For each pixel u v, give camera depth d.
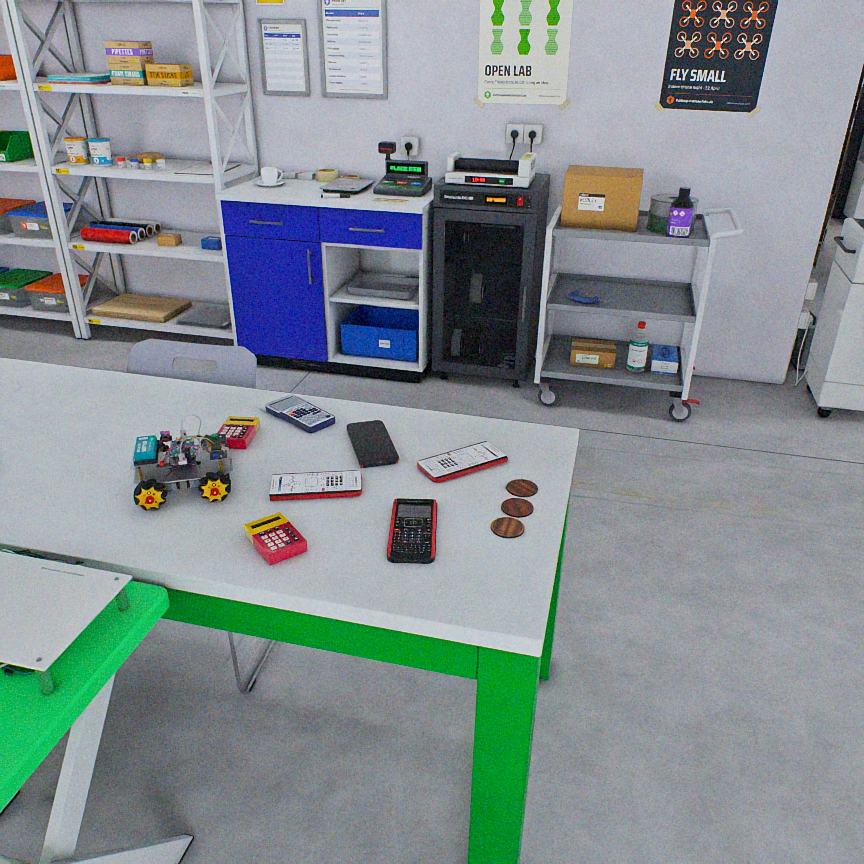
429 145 3.811
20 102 4.241
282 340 3.912
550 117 3.616
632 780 1.866
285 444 1.773
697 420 3.565
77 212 4.169
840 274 3.446
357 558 1.402
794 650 2.261
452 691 2.107
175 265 4.480
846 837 1.742
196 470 1.579
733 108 3.414
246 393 2.012
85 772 1.328
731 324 3.856
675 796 1.829
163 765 1.887
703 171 3.563
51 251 4.644
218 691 2.097
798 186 3.496
